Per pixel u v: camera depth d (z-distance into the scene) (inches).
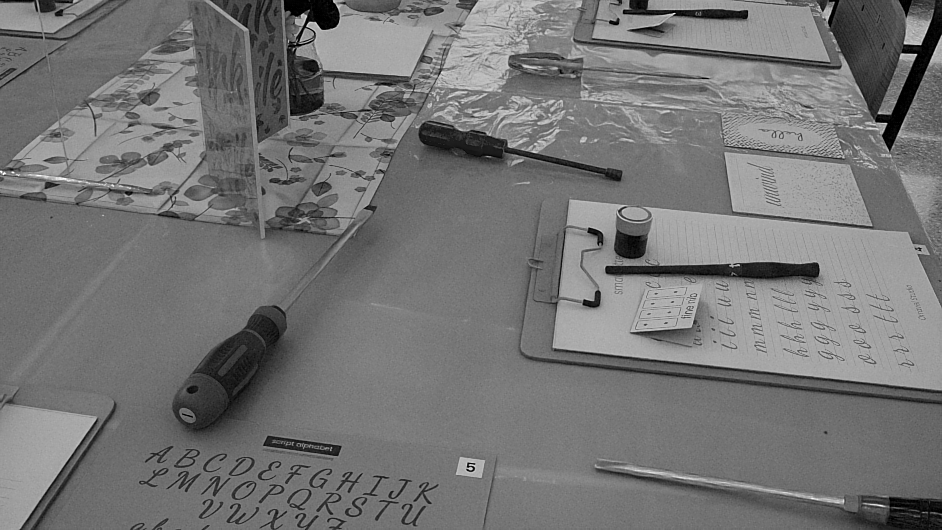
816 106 44.89
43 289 30.28
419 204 35.68
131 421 25.31
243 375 25.82
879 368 28.05
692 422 26.18
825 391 27.46
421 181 37.19
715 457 25.07
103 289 30.41
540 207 35.82
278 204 35.18
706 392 27.26
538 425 25.88
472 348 28.58
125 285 30.64
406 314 29.89
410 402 26.47
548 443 25.31
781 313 30.24
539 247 33.20
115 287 30.53
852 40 61.67
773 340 29.03
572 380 27.50
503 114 42.71
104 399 25.87
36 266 31.36
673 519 23.22
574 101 44.22
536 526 22.90
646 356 28.17
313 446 24.81
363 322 29.46
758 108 44.39
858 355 28.55
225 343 26.20
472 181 37.34
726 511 23.49
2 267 31.24
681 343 28.69
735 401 26.97
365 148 39.23
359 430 25.46
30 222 33.66
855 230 34.79
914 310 30.63
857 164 39.90
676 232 34.19
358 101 43.22
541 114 42.86
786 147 40.86
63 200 34.88
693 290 30.06
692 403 26.84
